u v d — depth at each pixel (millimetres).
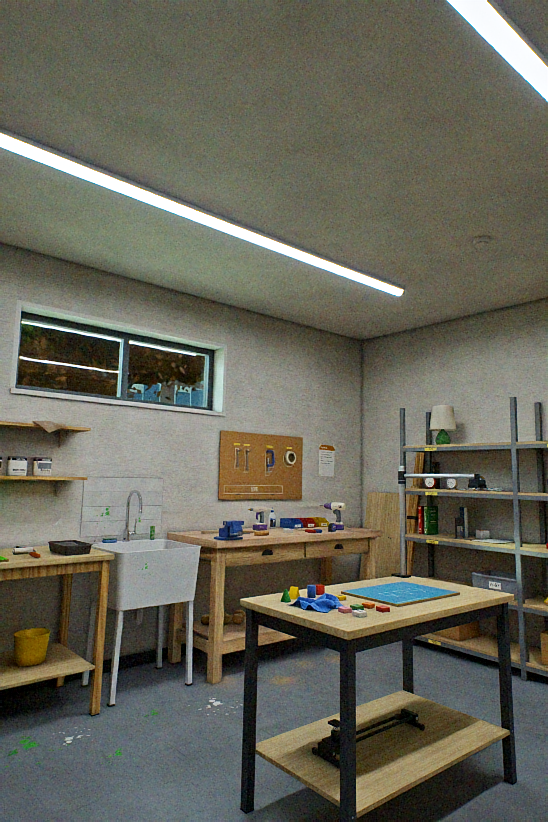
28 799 2338
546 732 3067
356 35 1879
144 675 3752
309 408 5261
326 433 5382
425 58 1973
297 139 2436
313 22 1830
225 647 3723
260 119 2309
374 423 5603
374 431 5593
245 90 2144
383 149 2497
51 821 2195
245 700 2321
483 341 4787
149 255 3728
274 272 3976
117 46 1952
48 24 1873
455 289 4255
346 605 2306
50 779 2485
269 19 1823
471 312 4815
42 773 2534
